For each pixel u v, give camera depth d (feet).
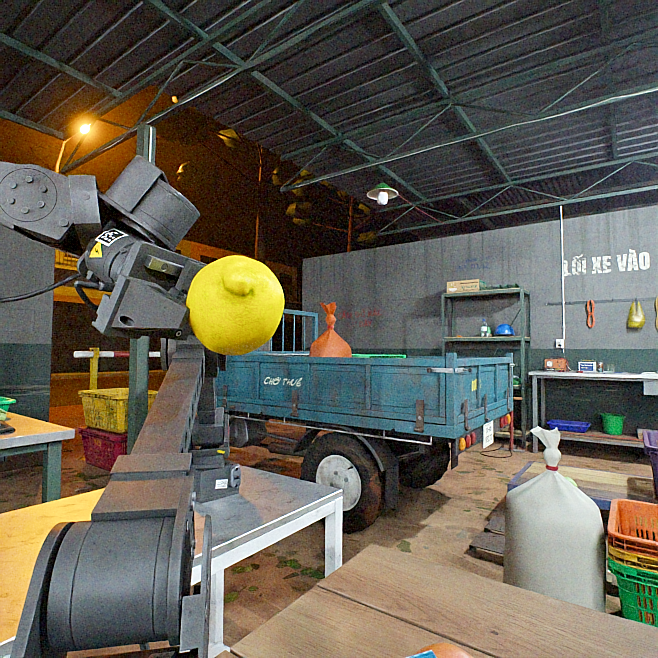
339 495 3.203
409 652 1.515
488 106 12.036
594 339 15.191
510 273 16.975
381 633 1.621
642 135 13.527
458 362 6.802
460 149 14.640
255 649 1.526
